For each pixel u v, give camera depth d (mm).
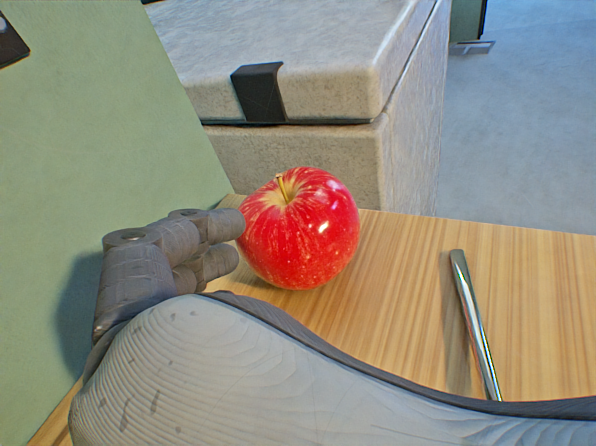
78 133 197
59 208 193
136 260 77
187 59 478
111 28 206
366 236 242
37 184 181
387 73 347
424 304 194
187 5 852
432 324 185
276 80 359
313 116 375
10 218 173
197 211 121
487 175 1374
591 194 1185
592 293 176
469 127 1634
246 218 187
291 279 183
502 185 1316
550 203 1200
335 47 364
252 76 365
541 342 166
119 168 222
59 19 180
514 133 1521
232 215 127
